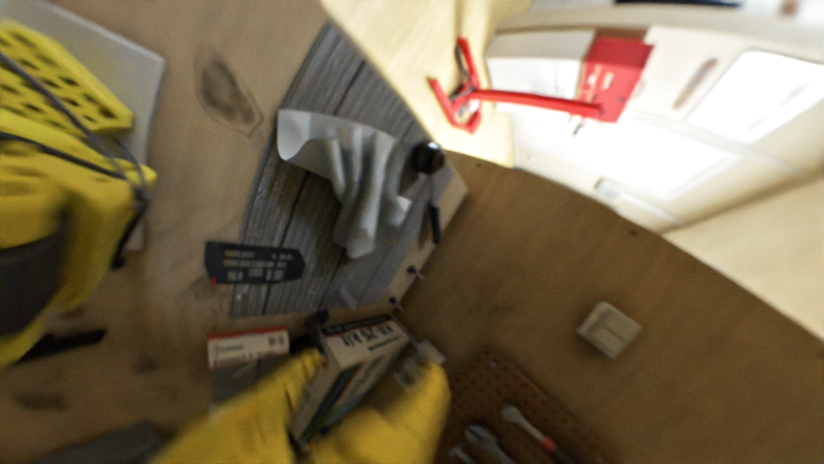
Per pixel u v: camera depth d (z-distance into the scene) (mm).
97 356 87
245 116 104
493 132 1755
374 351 343
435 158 222
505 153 2243
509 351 331
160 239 103
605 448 179
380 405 524
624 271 220
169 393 162
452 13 713
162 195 92
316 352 98
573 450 208
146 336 120
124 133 56
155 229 97
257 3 64
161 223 99
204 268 141
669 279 173
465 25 805
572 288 274
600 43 560
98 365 89
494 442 277
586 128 1240
